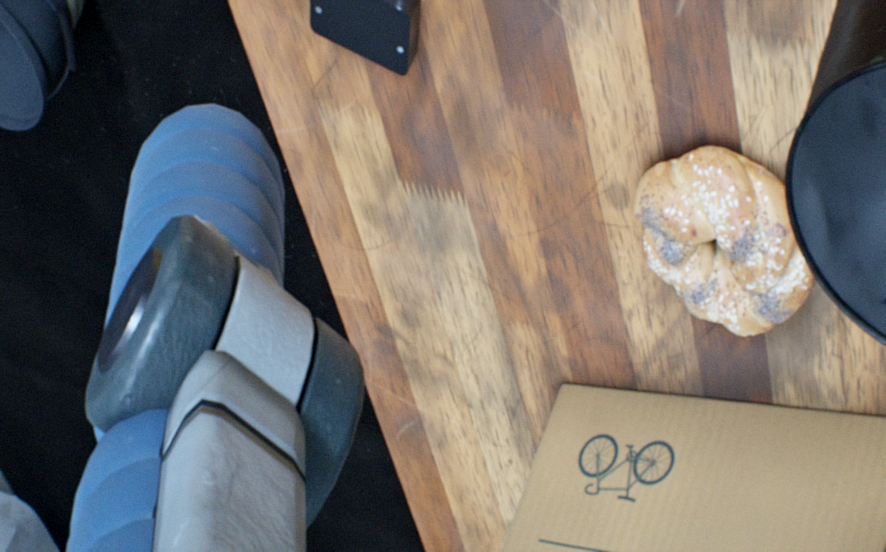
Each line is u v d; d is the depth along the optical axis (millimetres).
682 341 847
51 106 2662
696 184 734
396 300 947
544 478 884
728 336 827
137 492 105
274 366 116
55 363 3292
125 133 2610
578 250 838
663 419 872
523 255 863
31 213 2930
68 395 3363
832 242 463
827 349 797
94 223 2846
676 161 757
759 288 749
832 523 784
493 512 1055
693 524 821
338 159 884
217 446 104
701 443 851
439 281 914
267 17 833
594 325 874
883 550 763
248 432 108
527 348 917
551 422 906
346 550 3220
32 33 2226
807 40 676
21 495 3863
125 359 112
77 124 2660
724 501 821
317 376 118
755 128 723
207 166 143
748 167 731
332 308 2661
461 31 772
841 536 778
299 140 889
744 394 852
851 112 481
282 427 112
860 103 486
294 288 2676
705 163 731
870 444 802
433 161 846
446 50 786
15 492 3869
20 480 3803
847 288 462
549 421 907
